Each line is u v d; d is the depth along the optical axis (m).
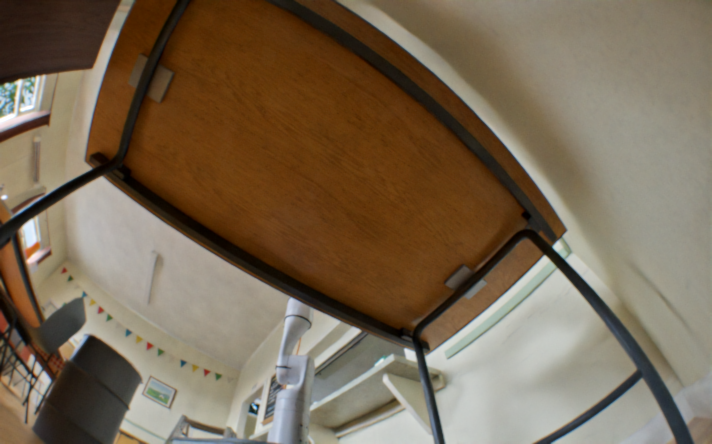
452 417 0.987
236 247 0.564
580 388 0.593
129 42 0.334
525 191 0.525
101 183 2.946
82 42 0.350
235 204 0.525
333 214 0.543
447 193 0.526
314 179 0.506
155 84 0.381
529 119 0.336
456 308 0.691
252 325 4.341
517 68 0.238
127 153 0.452
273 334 4.375
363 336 2.328
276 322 4.292
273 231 0.558
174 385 3.821
